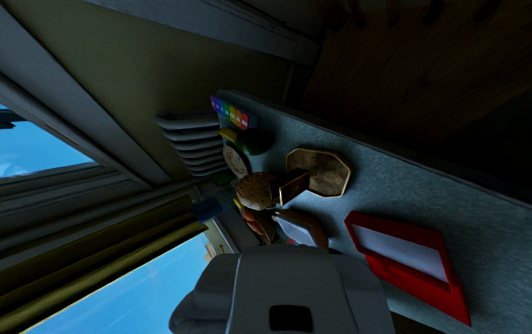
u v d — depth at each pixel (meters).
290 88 0.776
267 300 0.064
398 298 0.208
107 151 0.473
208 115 0.501
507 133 0.416
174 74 0.429
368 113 0.331
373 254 0.173
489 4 0.160
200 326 0.093
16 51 0.255
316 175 0.199
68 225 0.508
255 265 0.074
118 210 0.625
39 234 0.469
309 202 0.261
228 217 0.659
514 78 0.186
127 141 0.482
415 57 0.238
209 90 0.529
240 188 0.247
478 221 0.101
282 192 0.146
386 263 0.157
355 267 0.138
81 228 0.544
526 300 0.103
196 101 0.532
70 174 0.536
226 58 0.480
